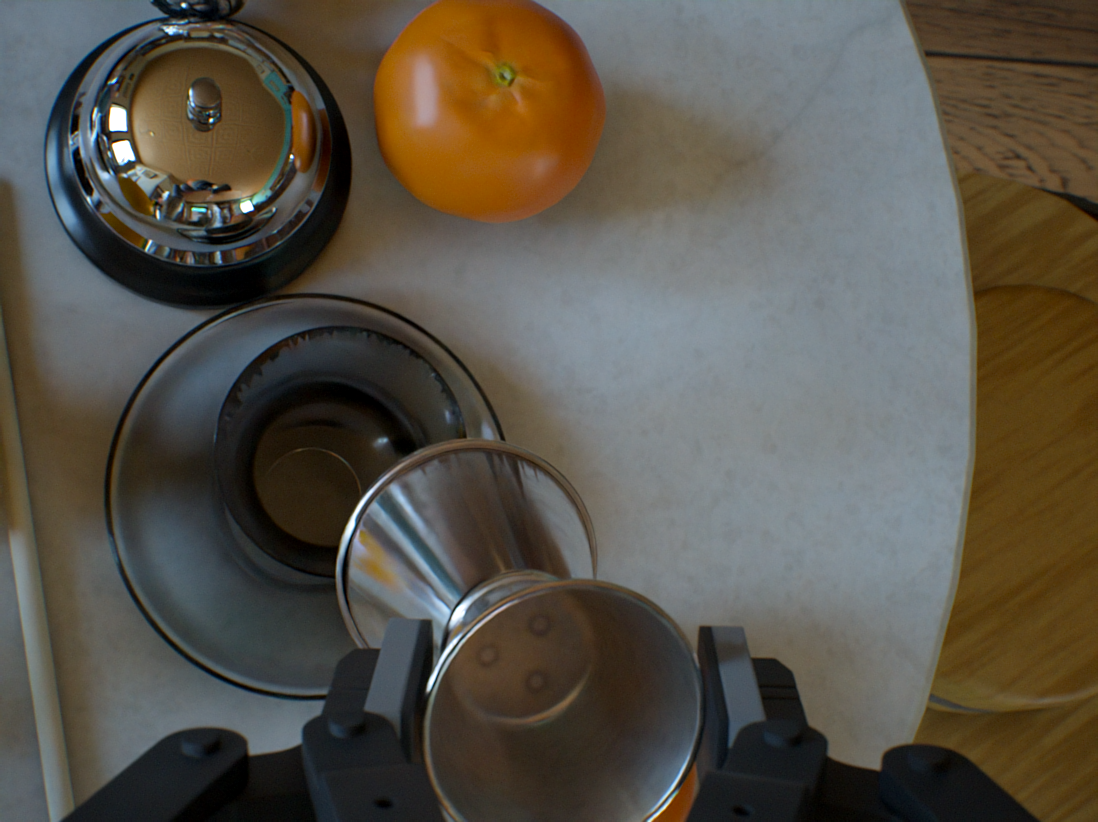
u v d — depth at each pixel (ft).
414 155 1.509
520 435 1.613
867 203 1.735
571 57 1.512
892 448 1.697
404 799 0.646
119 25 1.592
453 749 0.839
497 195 1.519
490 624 0.885
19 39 1.568
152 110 1.439
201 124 1.437
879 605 1.666
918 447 1.703
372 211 1.617
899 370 1.712
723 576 1.635
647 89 1.701
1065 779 2.670
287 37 1.626
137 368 1.543
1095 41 4.690
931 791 0.697
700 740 0.823
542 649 0.895
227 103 1.452
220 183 1.448
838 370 1.697
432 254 1.623
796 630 1.642
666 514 1.632
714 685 0.799
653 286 1.668
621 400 1.641
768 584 1.644
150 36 1.471
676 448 1.646
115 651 1.498
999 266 2.791
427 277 1.618
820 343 1.698
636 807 0.832
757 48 1.736
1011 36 4.633
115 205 1.470
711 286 1.682
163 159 1.437
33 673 1.463
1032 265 2.806
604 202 1.671
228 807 0.709
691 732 0.825
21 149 1.552
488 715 0.894
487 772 0.853
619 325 1.653
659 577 1.621
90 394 1.530
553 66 1.502
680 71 1.713
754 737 0.741
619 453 1.632
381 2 1.654
